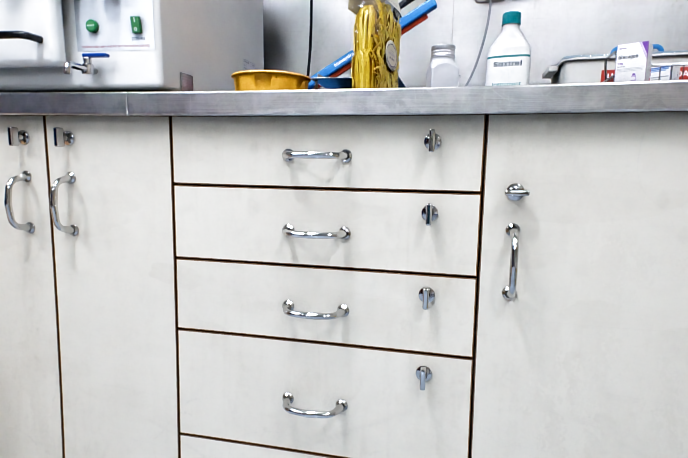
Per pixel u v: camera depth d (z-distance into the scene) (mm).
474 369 766
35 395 970
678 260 682
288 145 789
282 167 796
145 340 898
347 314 799
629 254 695
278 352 840
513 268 688
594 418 734
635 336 707
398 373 795
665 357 701
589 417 735
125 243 882
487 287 745
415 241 762
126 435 933
